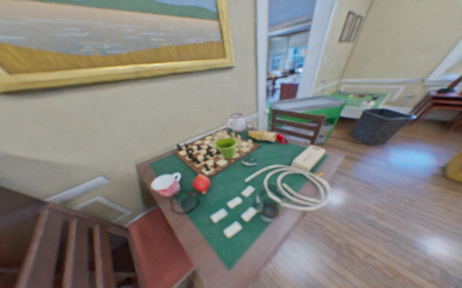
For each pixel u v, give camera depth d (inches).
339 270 29.89
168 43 24.74
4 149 18.60
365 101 75.63
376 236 34.67
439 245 31.96
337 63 85.88
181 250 22.84
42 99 18.71
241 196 20.53
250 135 34.55
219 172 25.65
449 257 30.03
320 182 21.45
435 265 29.15
